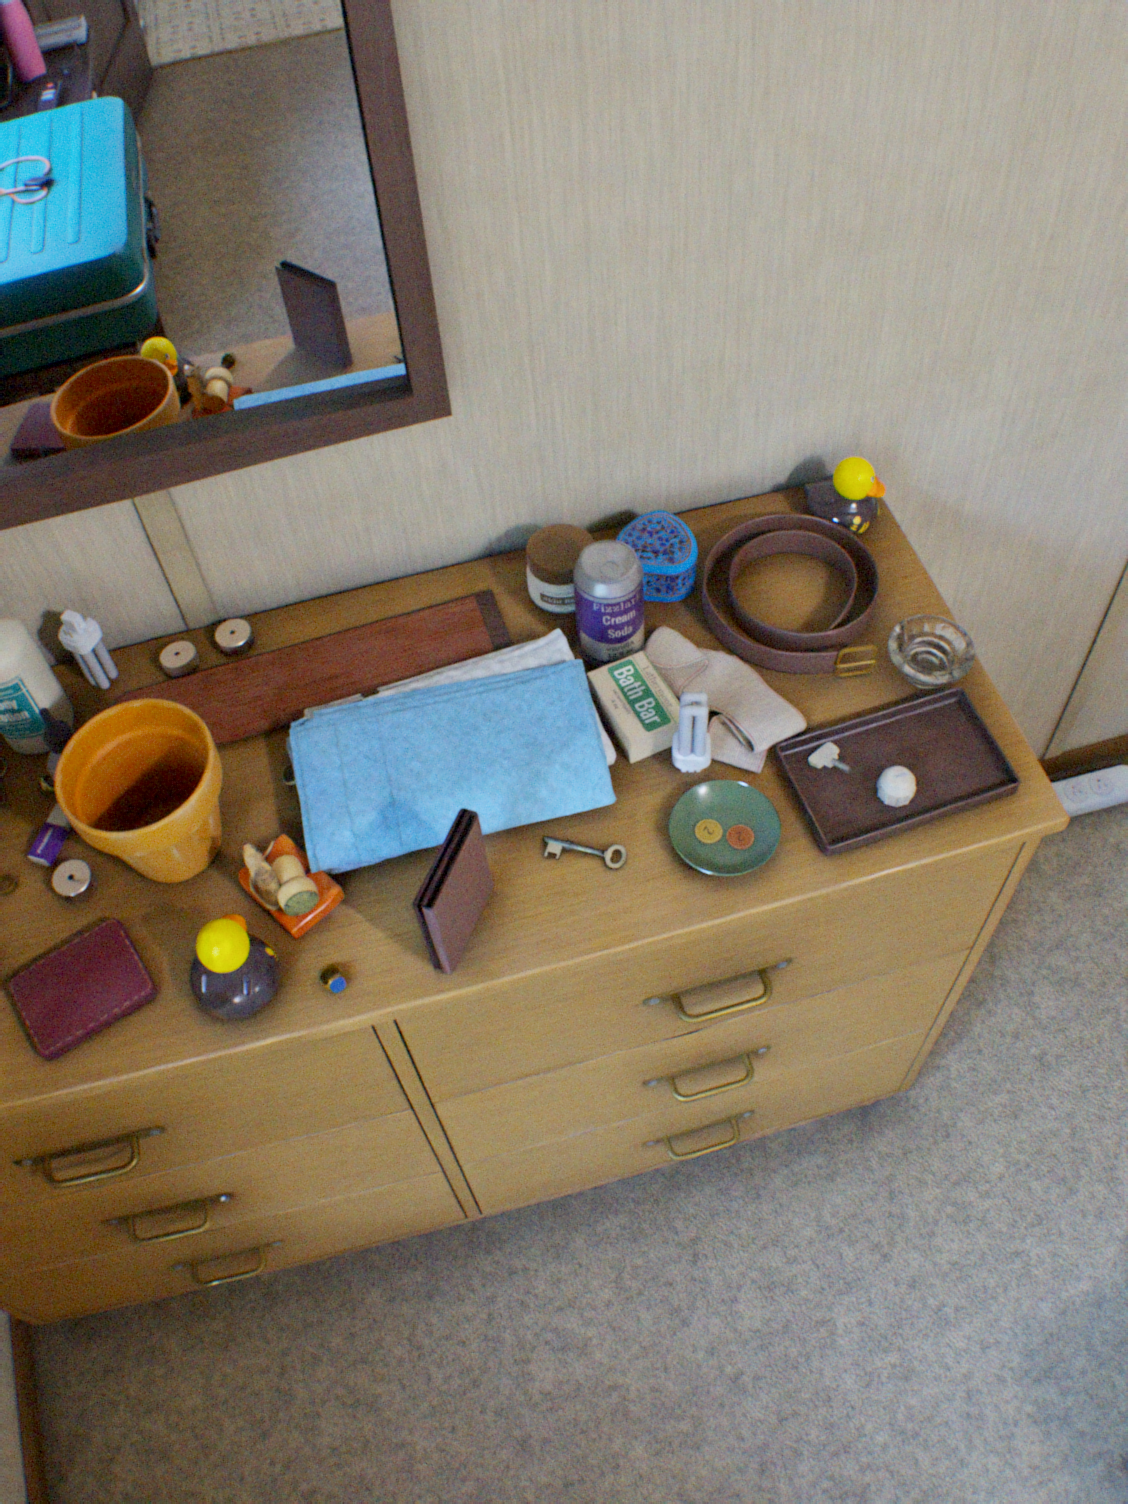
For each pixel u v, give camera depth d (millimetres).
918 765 1162
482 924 1092
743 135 1023
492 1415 1606
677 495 1360
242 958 1017
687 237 1095
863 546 1282
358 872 1127
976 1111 1818
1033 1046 1871
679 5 913
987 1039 1882
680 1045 1337
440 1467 1569
